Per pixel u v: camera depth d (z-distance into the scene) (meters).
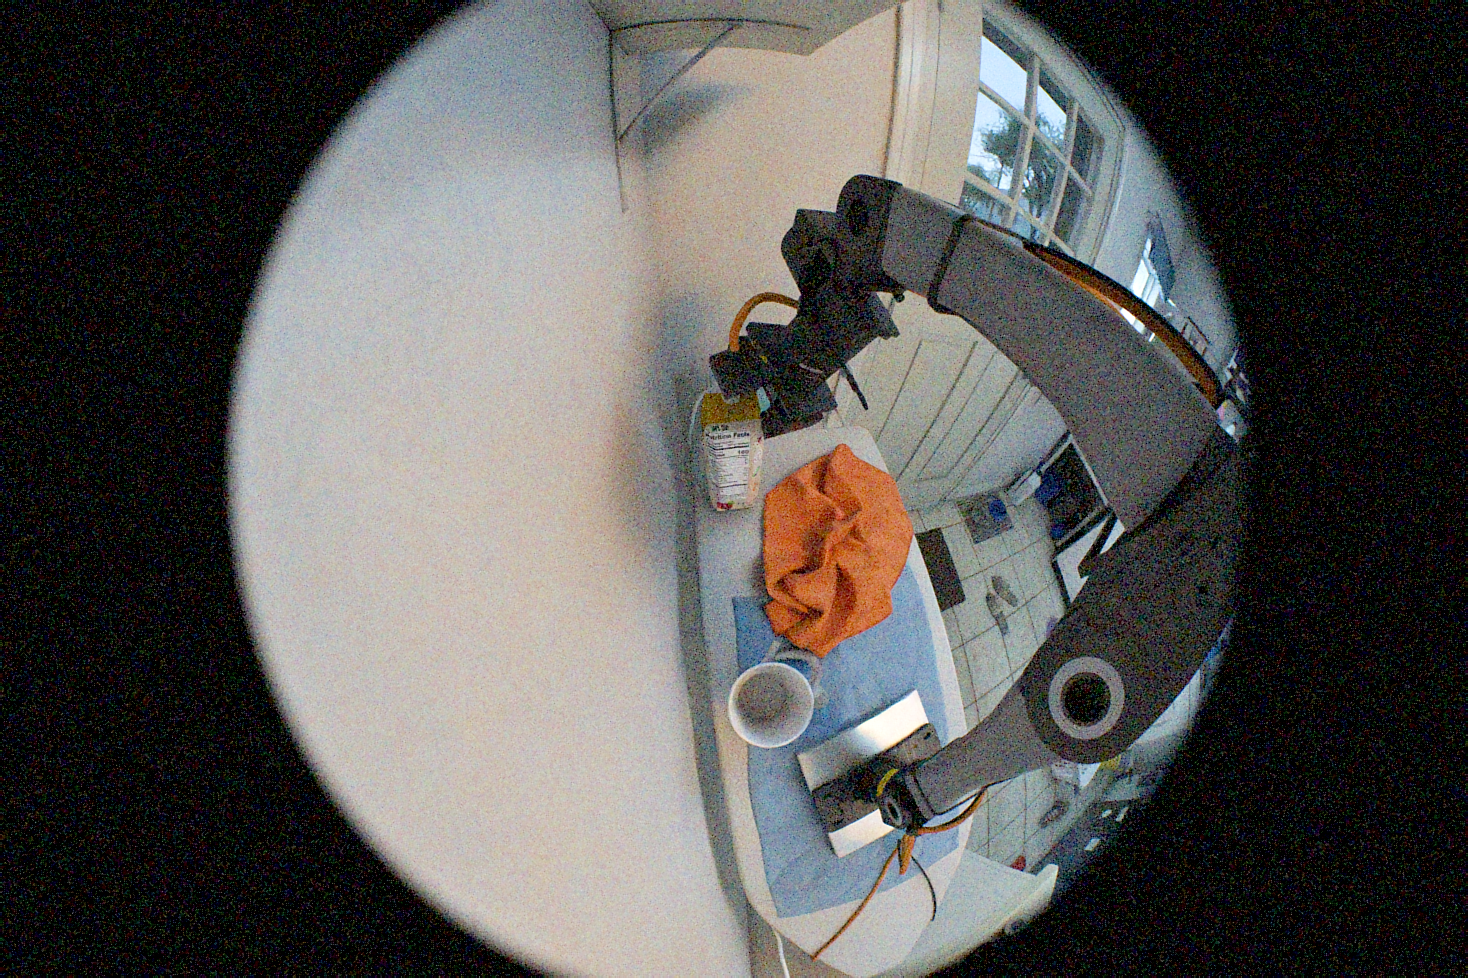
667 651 0.297
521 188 0.069
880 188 0.110
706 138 0.295
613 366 0.224
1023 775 0.505
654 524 0.338
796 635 0.358
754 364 0.239
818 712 0.309
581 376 0.158
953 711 0.281
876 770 0.227
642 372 0.339
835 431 0.588
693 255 0.458
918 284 0.113
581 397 0.158
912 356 0.713
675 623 0.376
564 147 0.090
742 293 0.532
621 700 0.144
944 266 0.092
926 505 1.490
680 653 0.371
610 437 0.210
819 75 0.203
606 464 0.196
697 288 0.511
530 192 0.076
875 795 0.192
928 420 0.930
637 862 0.068
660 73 0.188
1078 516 1.295
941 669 0.324
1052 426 1.100
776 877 0.154
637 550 0.251
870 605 0.369
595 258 0.170
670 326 0.565
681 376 0.668
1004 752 0.067
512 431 0.089
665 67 0.181
